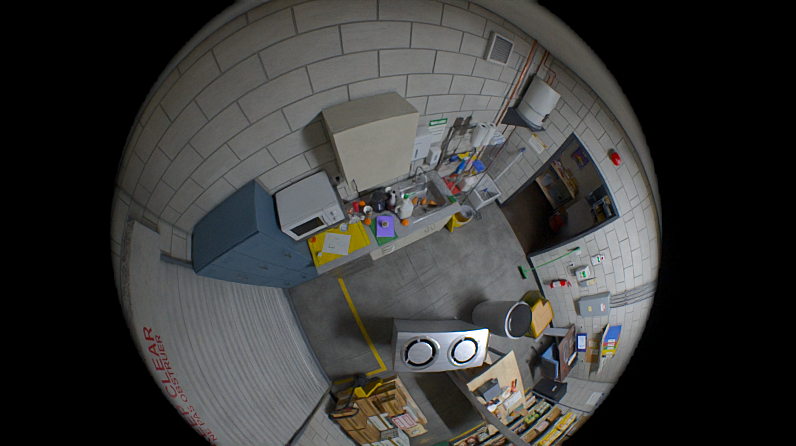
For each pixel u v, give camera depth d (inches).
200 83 7.92
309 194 47.13
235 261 37.86
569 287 64.05
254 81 17.08
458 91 40.09
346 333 88.30
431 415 66.42
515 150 78.84
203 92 10.26
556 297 76.67
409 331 60.73
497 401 37.82
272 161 37.99
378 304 94.44
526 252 103.98
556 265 74.62
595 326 35.25
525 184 83.01
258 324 55.37
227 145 25.28
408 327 68.20
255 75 16.02
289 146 37.11
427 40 21.60
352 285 97.88
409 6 11.60
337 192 59.43
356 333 88.48
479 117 55.18
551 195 110.95
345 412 50.71
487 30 16.29
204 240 32.68
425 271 100.80
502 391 43.30
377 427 53.41
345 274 90.33
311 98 28.24
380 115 31.08
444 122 52.83
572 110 29.07
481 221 111.72
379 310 93.29
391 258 103.35
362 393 61.51
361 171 43.46
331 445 31.93
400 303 94.68
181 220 28.16
